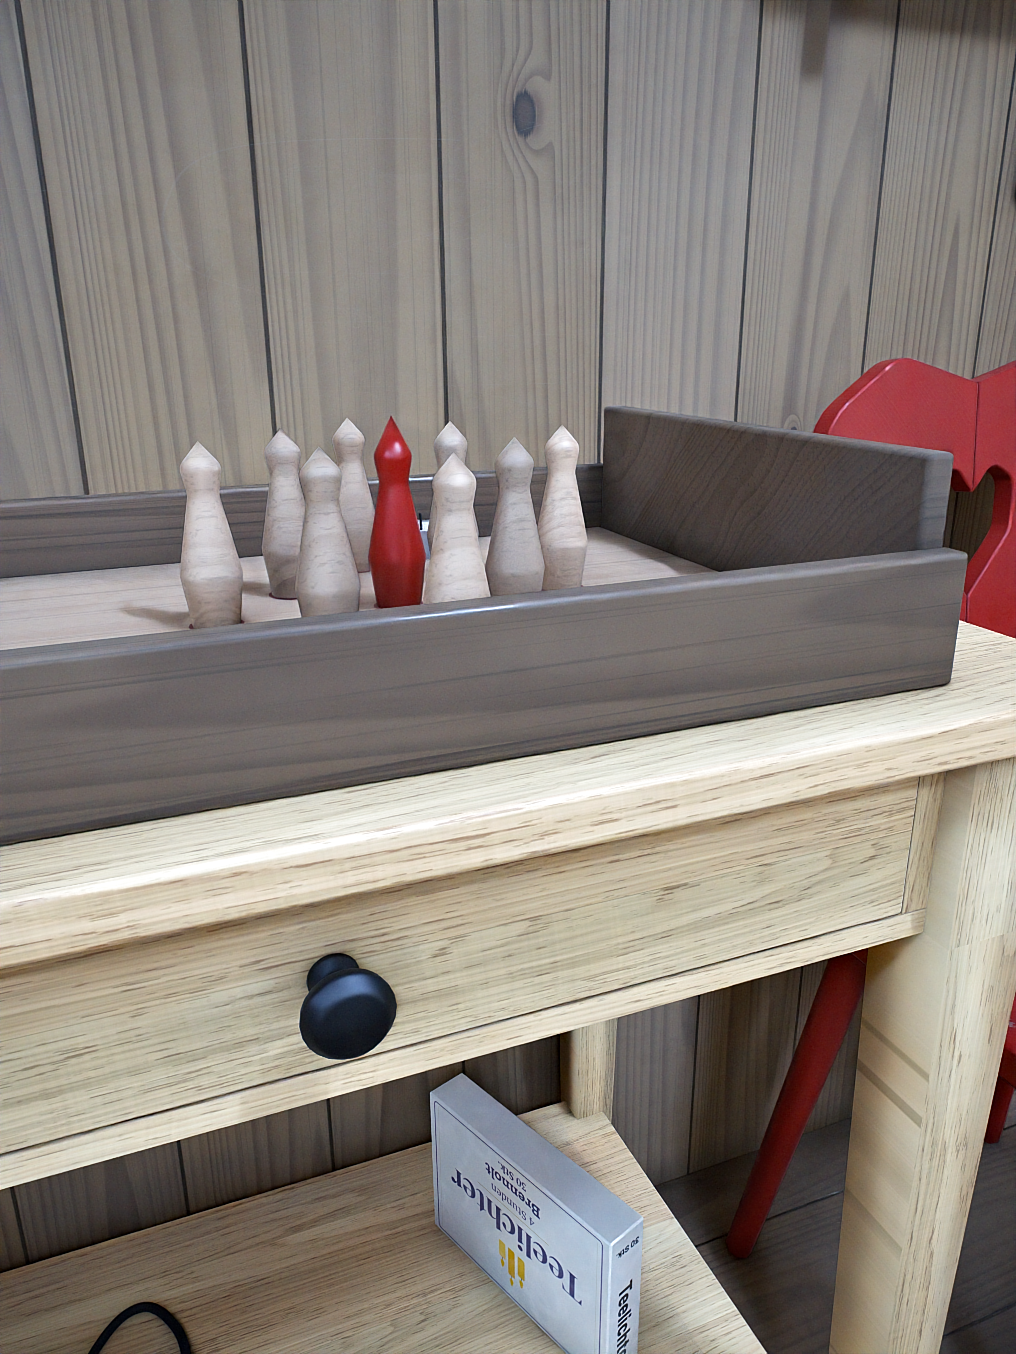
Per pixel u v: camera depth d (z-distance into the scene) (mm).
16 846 317
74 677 309
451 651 354
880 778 402
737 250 857
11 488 704
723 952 451
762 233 861
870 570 414
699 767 370
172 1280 828
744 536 557
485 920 397
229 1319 796
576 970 422
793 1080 983
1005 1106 1186
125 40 652
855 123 863
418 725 357
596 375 842
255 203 708
